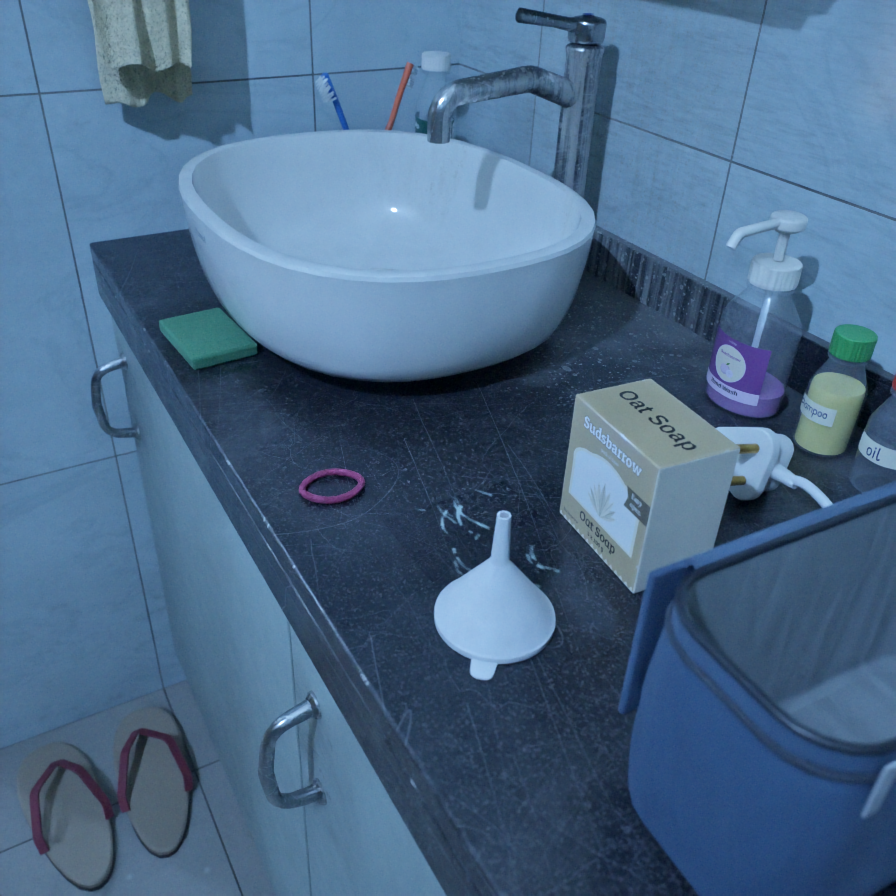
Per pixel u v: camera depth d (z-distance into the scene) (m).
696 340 0.832
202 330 0.788
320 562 0.551
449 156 0.935
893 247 0.659
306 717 0.611
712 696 0.333
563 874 0.386
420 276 0.624
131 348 0.907
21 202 0.935
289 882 0.922
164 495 1.023
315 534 0.573
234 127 1.007
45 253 0.973
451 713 0.456
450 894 0.433
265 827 0.976
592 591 0.537
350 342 0.659
